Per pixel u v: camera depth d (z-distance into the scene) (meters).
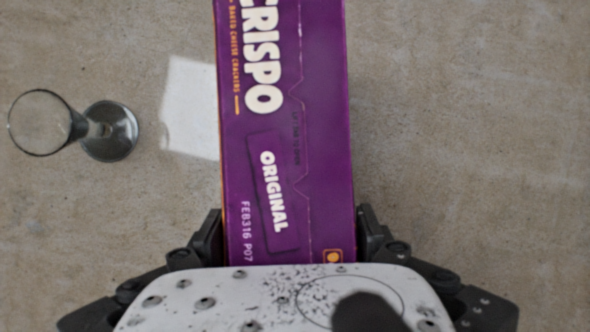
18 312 0.420
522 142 0.386
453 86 0.388
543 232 0.387
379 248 0.173
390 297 0.119
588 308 0.387
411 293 0.122
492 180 0.388
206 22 0.399
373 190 0.395
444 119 0.389
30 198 0.415
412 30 0.388
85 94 0.409
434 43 0.388
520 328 0.391
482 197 0.389
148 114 0.405
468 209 0.391
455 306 0.145
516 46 0.383
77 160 0.411
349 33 0.392
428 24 0.387
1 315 0.421
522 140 0.386
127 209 0.410
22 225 0.417
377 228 0.177
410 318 0.109
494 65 0.385
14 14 0.410
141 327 0.111
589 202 0.384
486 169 0.388
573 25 0.380
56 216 0.414
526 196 0.387
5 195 0.417
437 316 0.112
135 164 0.408
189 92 0.402
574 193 0.385
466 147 0.389
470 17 0.385
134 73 0.405
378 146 0.394
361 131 0.394
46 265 0.417
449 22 0.386
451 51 0.387
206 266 0.175
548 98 0.383
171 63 0.403
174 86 0.403
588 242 0.385
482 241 0.391
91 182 0.411
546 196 0.386
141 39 0.404
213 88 0.401
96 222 0.412
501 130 0.387
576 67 0.381
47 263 0.416
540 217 0.387
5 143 0.415
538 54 0.382
